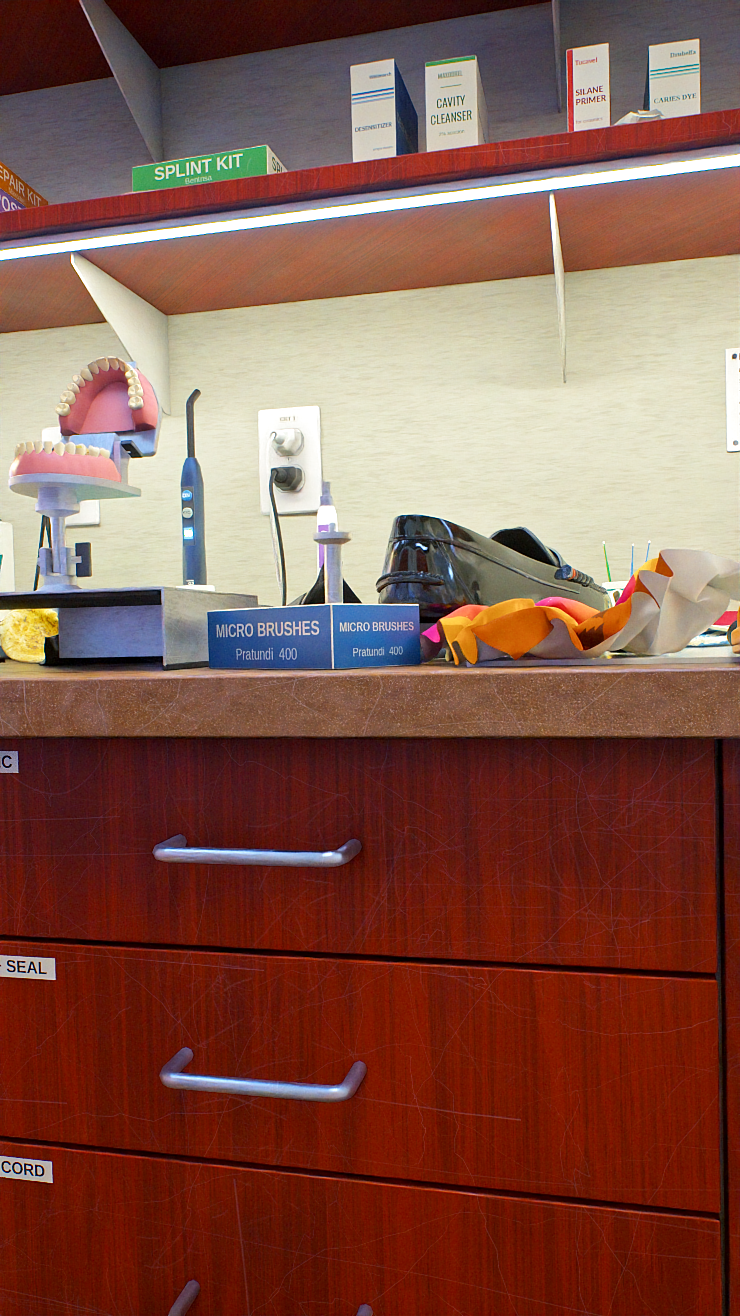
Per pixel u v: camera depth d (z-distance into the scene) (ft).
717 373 3.194
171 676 1.642
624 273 3.251
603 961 1.569
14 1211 1.838
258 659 1.855
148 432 2.463
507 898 1.602
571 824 1.573
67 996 1.796
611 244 3.056
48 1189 1.820
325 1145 1.690
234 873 1.711
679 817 1.534
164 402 3.587
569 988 1.583
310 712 1.582
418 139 3.393
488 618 1.736
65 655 2.549
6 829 1.813
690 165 2.480
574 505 3.315
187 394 3.625
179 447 3.639
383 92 2.871
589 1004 1.577
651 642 1.749
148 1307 1.780
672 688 1.451
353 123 2.896
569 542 3.323
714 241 3.052
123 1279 1.790
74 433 2.499
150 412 2.442
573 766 1.569
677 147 2.450
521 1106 1.608
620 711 1.470
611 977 1.567
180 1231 1.760
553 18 2.984
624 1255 1.578
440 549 2.082
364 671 1.617
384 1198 1.669
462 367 3.386
